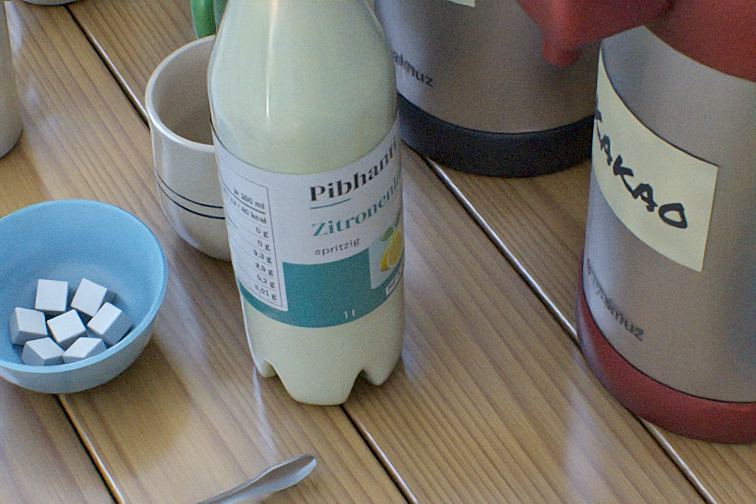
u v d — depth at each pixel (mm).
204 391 857
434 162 954
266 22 676
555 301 887
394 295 810
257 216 743
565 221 922
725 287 742
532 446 829
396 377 859
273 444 835
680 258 741
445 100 914
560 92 902
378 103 710
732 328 761
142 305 870
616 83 718
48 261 887
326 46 683
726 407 802
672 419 820
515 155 928
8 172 959
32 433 842
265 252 760
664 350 792
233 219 763
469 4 856
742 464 818
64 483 823
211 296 896
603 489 812
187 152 837
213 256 898
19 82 1007
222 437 838
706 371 788
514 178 944
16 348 863
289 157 709
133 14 1042
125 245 874
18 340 860
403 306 833
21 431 843
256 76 689
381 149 728
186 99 900
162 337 879
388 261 784
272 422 843
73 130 979
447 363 863
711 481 812
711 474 815
